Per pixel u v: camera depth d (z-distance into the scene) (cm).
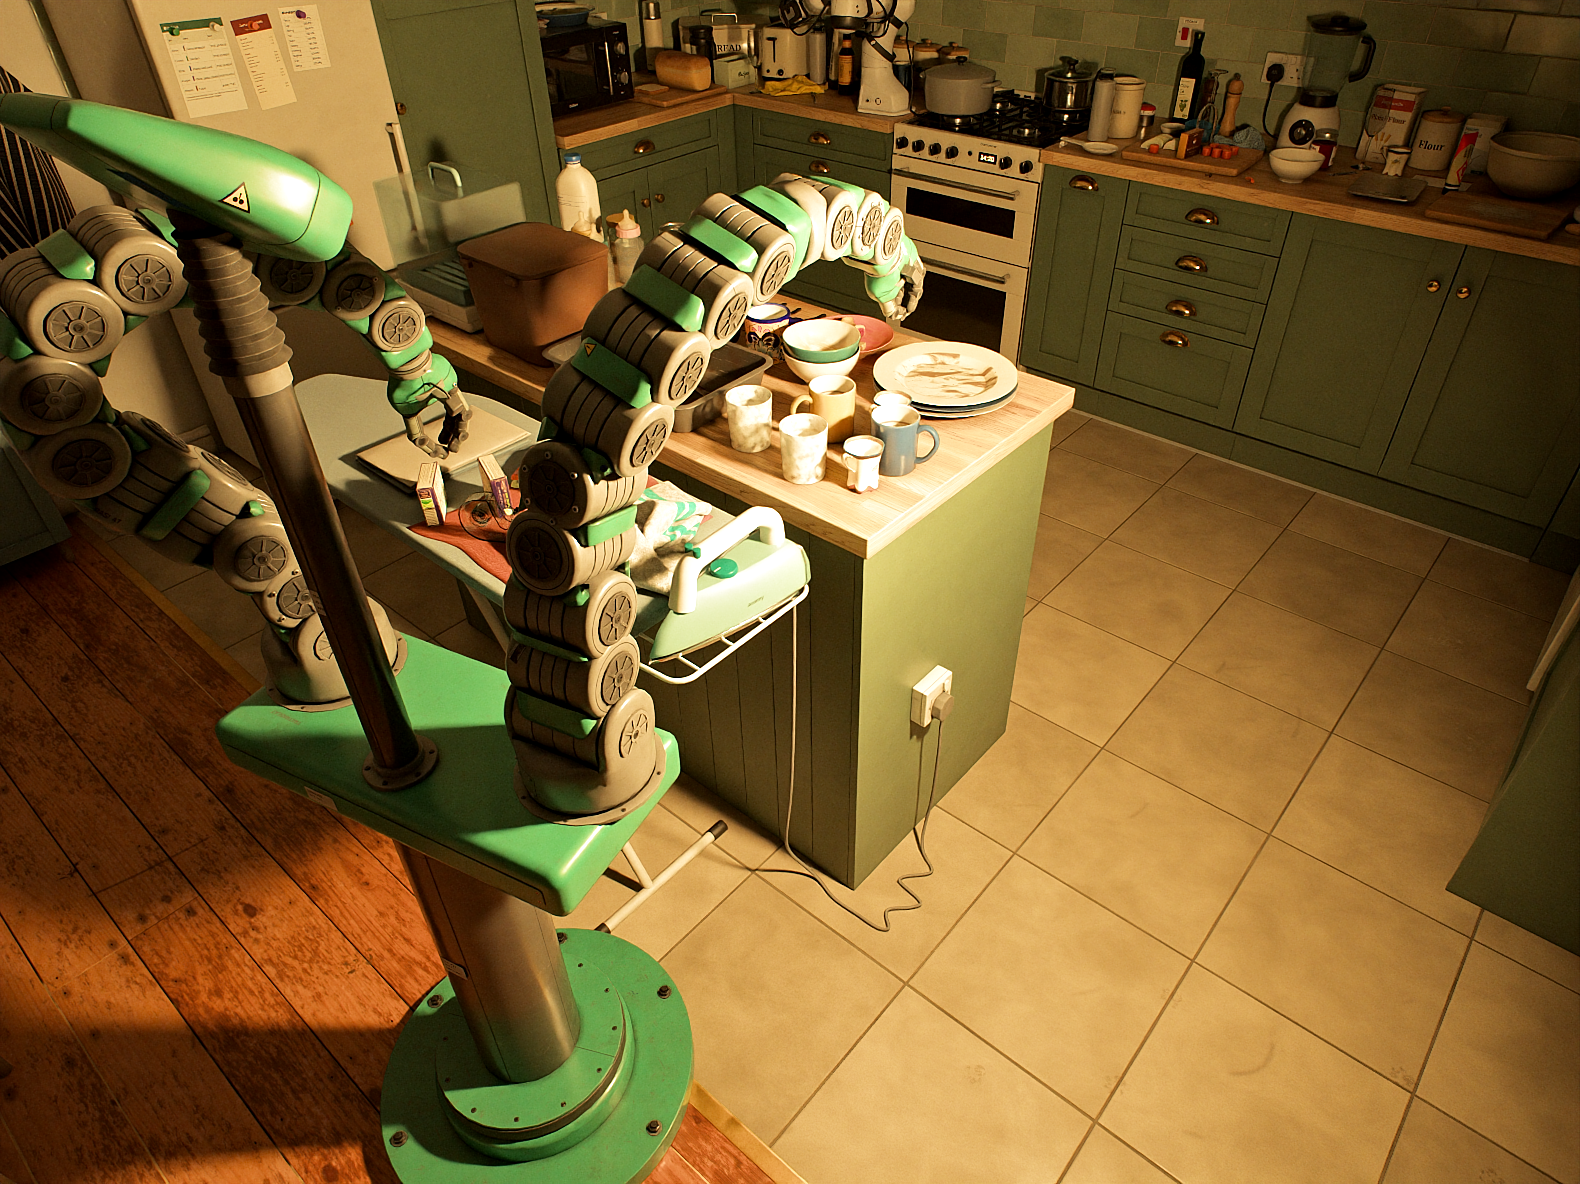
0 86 269.4
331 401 200.6
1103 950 200.1
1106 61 358.6
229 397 329.2
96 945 204.5
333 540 103.5
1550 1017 187.7
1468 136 272.9
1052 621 280.3
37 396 96.3
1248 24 324.6
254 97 264.5
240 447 346.9
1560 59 279.6
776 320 197.9
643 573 148.7
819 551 165.7
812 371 189.1
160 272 98.3
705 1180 167.8
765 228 101.1
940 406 181.4
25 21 276.0
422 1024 184.9
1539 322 263.8
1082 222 332.7
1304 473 329.7
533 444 185.7
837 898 210.5
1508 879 199.3
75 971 199.9
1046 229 341.4
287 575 123.4
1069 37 363.0
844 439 177.9
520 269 191.0
